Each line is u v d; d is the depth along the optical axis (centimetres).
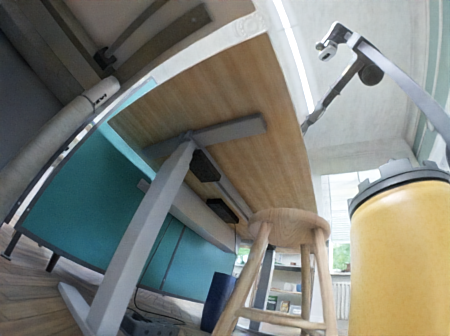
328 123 342.1
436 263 51.2
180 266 108.5
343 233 267.2
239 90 48.9
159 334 47.4
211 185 93.5
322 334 31.9
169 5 32.6
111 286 34.1
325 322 30.6
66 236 56.3
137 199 89.7
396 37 175.3
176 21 34.4
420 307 46.1
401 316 50.8
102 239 69.9
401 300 55.4
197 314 123.4
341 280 225.2
